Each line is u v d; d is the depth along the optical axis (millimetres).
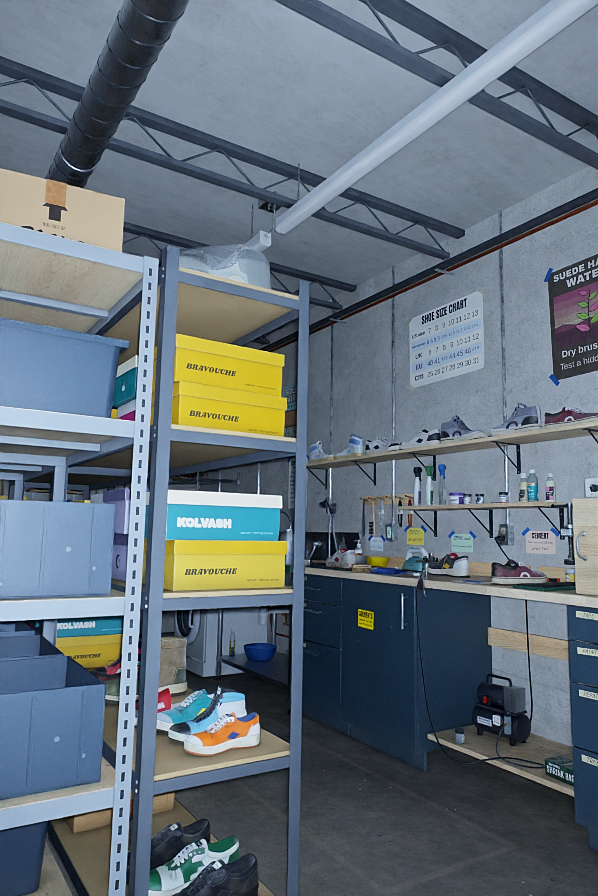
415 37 2329
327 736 3524
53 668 1812
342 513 4559
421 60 2185
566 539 3030
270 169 3133
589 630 2321
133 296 1801
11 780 1390
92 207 1656
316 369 5022
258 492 5607
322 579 3768
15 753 1400
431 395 3897
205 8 2219
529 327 3324
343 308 4782
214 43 2377
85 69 2525
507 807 2647
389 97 2651
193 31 2322
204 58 2453
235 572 1780
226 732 1728
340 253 4137
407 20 2208
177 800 2407
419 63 2182
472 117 2767
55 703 1454
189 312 2048
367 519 4313
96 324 2135
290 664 3976
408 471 4010
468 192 3371
